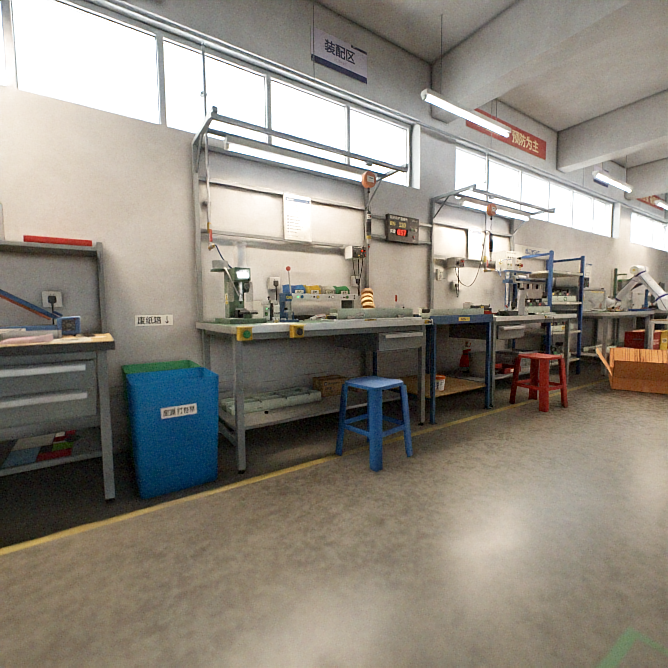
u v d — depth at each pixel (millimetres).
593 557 1250
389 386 2005
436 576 1169
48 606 1066
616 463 1994
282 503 1619
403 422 2151
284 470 1950
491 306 4277
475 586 1126
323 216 2926
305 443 2339
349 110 3143
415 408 3127
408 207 3441
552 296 4220
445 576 1169
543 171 4532
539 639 944
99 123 2066
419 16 2924
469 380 3374
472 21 2981
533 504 1589
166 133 2259
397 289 3423
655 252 7277
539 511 1534
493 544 1324
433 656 901
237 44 2469
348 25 2952
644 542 1327
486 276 4188
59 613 1041
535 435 2441
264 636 961
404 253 3447
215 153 2430
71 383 1516
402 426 2077
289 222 2714
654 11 2292
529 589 1112
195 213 2339
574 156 4730
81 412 1541
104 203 2101
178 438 1718
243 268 2096
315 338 2951
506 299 3832
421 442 2335
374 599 1080
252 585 1139
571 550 1287
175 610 1047
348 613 1031
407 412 2109
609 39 3198
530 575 1169
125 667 881
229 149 2202
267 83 2720
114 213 2131
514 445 2268
